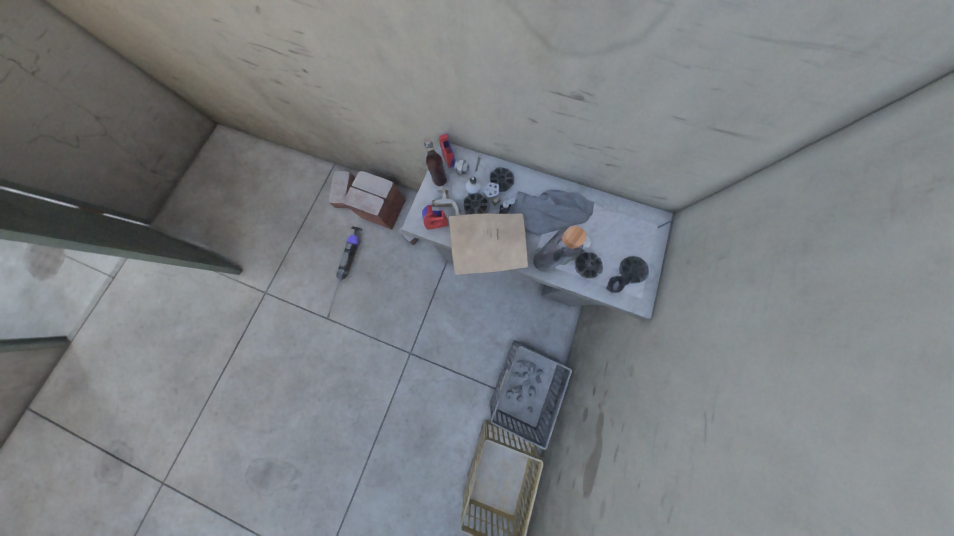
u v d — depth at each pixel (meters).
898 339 0.315
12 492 1.289
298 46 0.777
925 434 0.275
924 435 0.275
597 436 0.858
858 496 0.304
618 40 0.463
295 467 1.275
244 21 0.760
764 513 0.382
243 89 1.163
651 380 0.707
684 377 0.606
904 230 0.342
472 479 1.098
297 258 1.527
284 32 0.744
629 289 0.813
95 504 1.266
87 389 1.394
